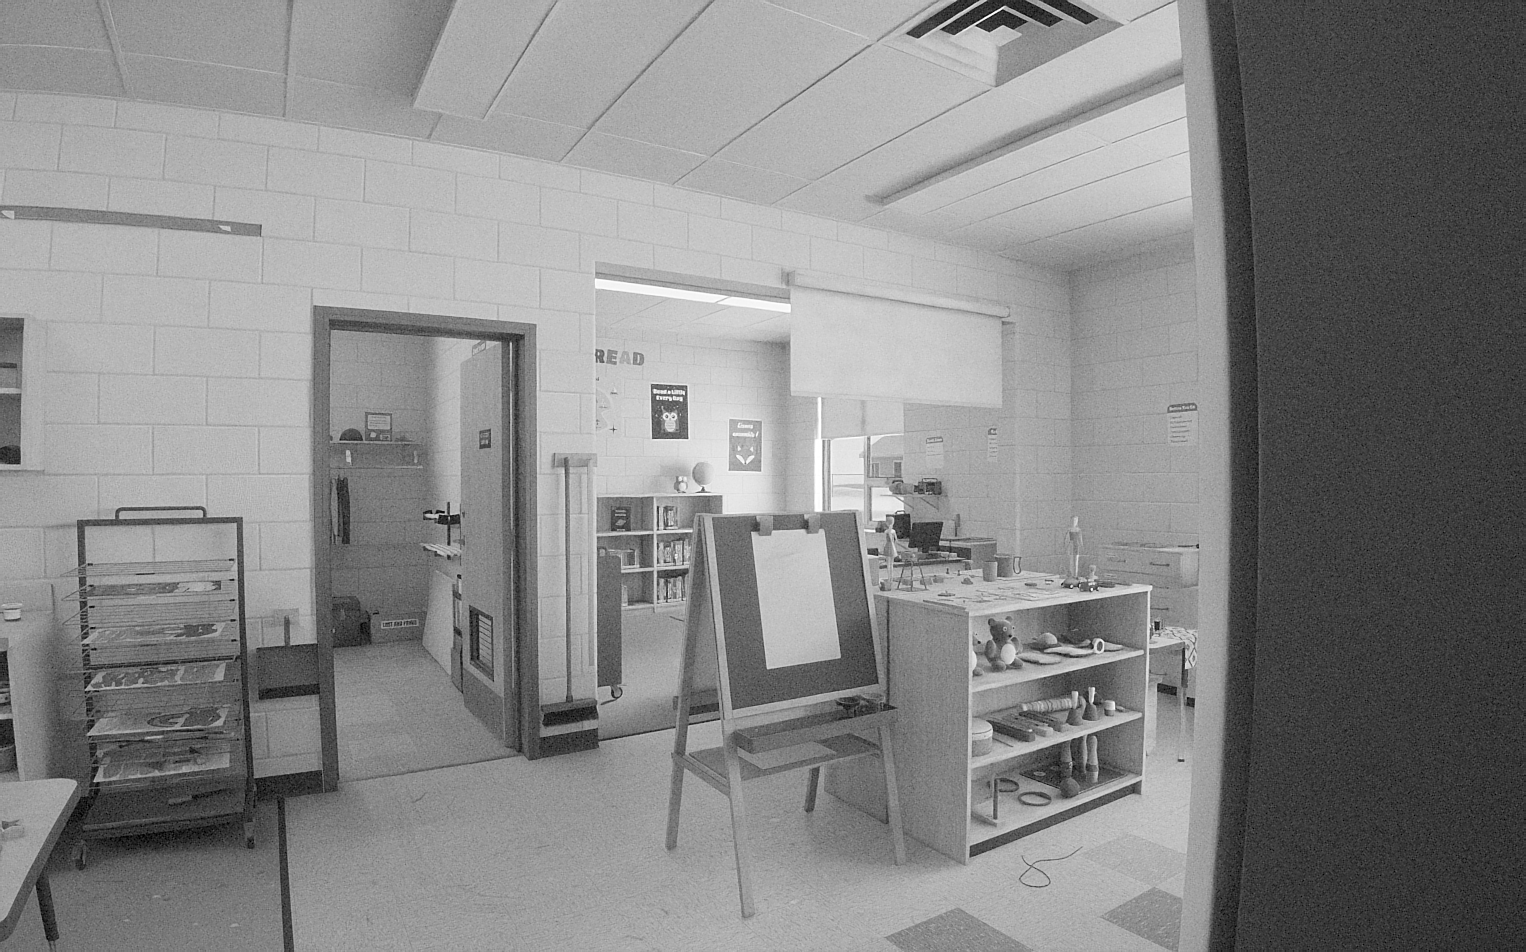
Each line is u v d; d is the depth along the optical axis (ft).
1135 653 10.582
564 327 12.666
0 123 8.600
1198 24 0.868
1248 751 0.897
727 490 28.593
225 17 7.842
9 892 3.464
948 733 9.097
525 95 10.189
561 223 12.630
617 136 11.543
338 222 10.911
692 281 14.337
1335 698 0.705
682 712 9.036
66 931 6.665
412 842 9.373
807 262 15.146
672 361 27.433
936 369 16.884
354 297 11.045
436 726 14.002
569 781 11.504
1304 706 0.730
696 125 11.222
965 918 7.733
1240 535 0.875
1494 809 0.579
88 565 9.113
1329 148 0.700
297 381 10.672
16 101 8.691
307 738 10.715
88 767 8.602
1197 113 0.878
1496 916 0.564
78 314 9.240
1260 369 0.771
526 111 10.661
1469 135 0.593
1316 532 0.724
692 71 9.660
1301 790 0.728
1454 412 0.619
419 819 10.051
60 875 7.734
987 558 19.783
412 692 16.238
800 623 8.847
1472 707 0.603
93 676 9.338
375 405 22.506
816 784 10.388
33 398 8.541
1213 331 0.874
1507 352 0.581
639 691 16.442
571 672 12.552
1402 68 0.635
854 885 8.474
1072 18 8.288
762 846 9.441
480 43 8.568
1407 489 0.654
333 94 9.853
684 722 9.080
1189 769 11.544
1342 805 0.694
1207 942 0.867
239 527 10.088
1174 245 16.777
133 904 7.384
